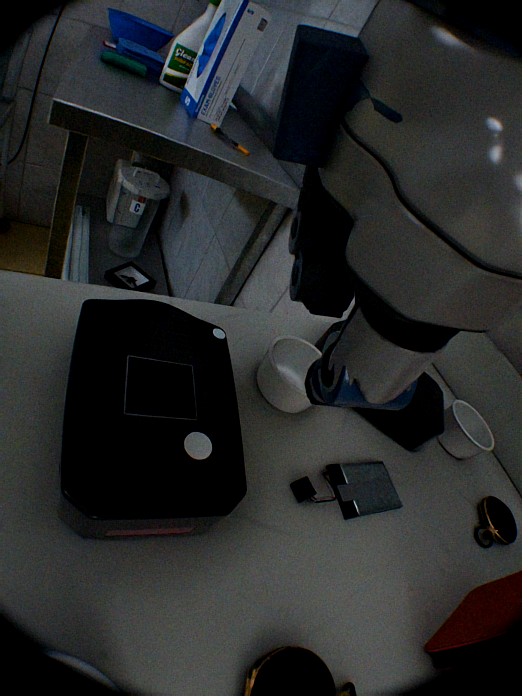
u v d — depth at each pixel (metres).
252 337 0.271
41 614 0.102
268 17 0.558
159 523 0.124
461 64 0.054
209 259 1.029
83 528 0.116
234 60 0.601
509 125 0.053
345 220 0.138
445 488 0.262
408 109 0.064
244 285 0.839
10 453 0.134
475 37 0.052
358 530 0.196
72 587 0.114
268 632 0.135
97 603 0.114
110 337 0.163
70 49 1.049
